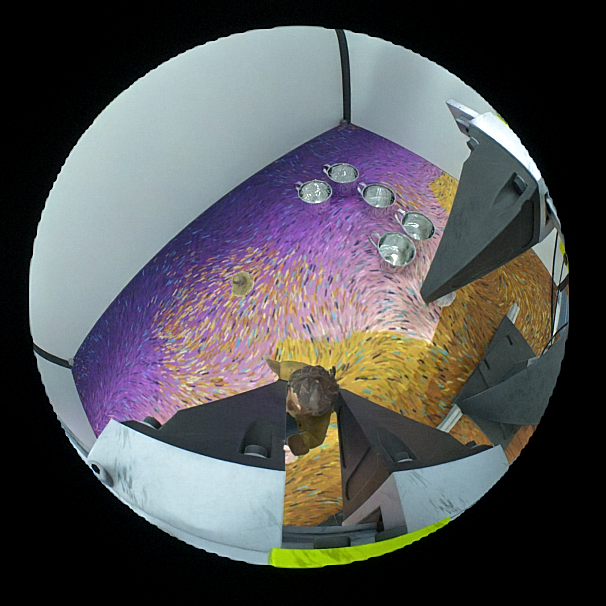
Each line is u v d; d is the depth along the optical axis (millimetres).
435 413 356
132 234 473
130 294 537
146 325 496
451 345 396
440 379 377
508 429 274
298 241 521
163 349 468
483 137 52
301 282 484
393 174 569
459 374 373
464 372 373
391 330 425
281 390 92
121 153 314
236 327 466
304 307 464
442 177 552
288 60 376
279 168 625
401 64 338
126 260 504
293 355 432
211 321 478
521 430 811
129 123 275
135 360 467
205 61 263
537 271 411
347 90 552
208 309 489
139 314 510
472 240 62
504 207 51
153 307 511
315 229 527
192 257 546
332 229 522
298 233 529
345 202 547
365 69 441
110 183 342
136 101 241
